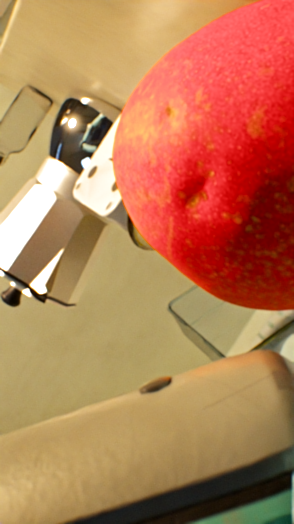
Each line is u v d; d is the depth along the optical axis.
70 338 1.033
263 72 0.112
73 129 0.485
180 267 0.139
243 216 0.116
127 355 1.065
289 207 0.113
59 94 0.610
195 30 0.213
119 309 1.042
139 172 0.129
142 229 0.139
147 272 1.040
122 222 0.391
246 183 0.114
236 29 0.122
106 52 0.324
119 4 0.234
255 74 0.112
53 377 1.041
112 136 0.433
